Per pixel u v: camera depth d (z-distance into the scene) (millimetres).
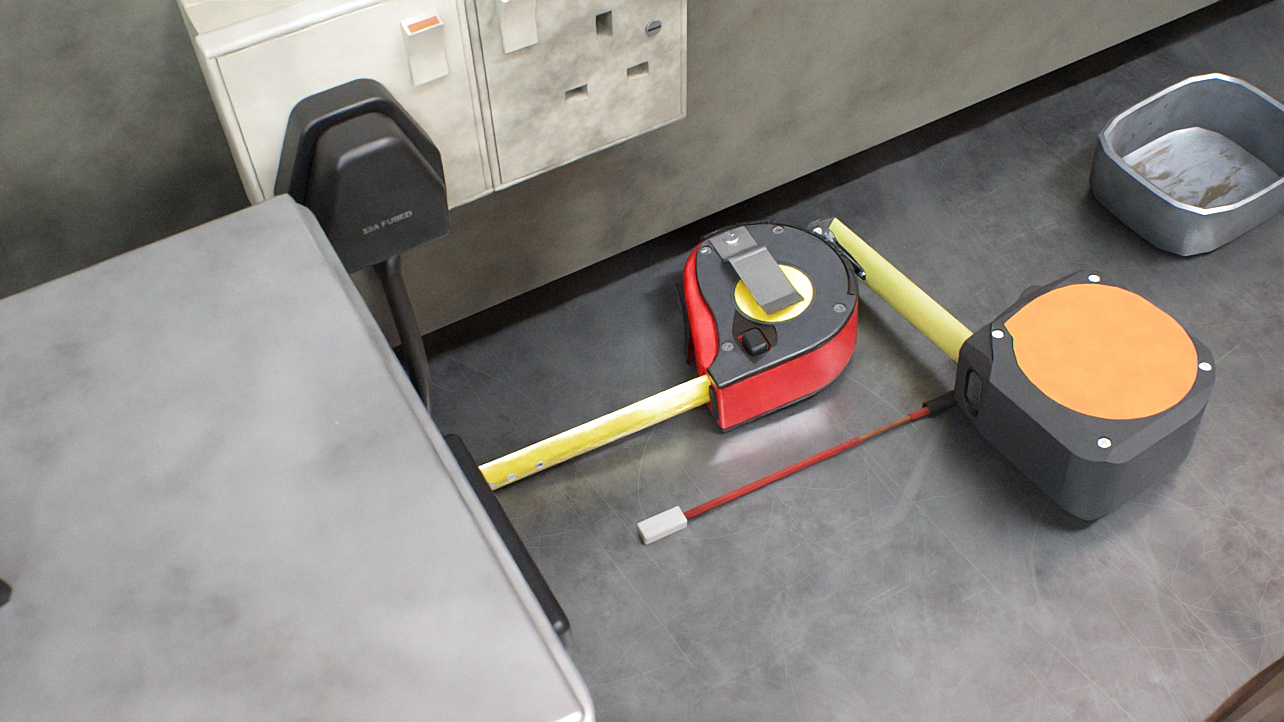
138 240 416
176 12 369
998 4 555
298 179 368
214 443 285
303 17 348
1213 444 516
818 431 523
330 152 354
